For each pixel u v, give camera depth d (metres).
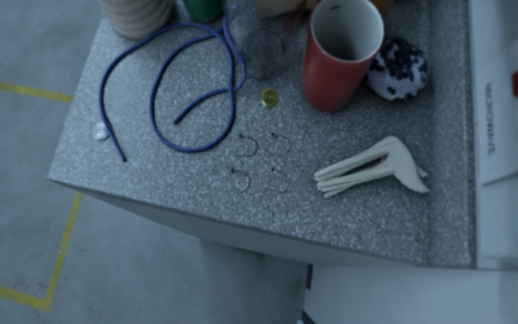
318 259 0.678
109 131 0.347
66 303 1.169
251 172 0.337
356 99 0.356
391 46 0.337
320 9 0.285
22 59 1.472
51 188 1.293
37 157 1.333
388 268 0.439
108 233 1.236
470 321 0.251
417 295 0.345
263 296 1.158
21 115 1.390
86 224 1.248
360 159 0.313
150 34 0.385
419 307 0.336
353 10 0.293
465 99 0.287
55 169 0.345
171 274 1.188
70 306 1.166
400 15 0.386
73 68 1.447
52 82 1.431
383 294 0.442
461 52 0.303
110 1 0.332
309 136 0.346
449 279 0.290
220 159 0.342
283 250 0.633
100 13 1.528
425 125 0.346
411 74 0.324
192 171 0.340
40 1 1.565
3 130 1.373
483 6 0.225
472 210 0.260
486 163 0.194
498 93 0.191
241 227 0.348
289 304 1.147
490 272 0.237
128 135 0.353
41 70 1.451
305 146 0.343
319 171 0.318
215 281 1.177
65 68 1.449
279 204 0.327
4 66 1.466
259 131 0.349
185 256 1.204
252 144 0.346
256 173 0.337
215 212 0.327
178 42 0.384
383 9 0.320
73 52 1.471
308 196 0.329
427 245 0.311
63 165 0.346
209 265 1.193
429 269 0.329
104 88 0.371
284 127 0.350
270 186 0.333
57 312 1.161
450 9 0.336
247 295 1.160
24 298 1.177
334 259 0.547
